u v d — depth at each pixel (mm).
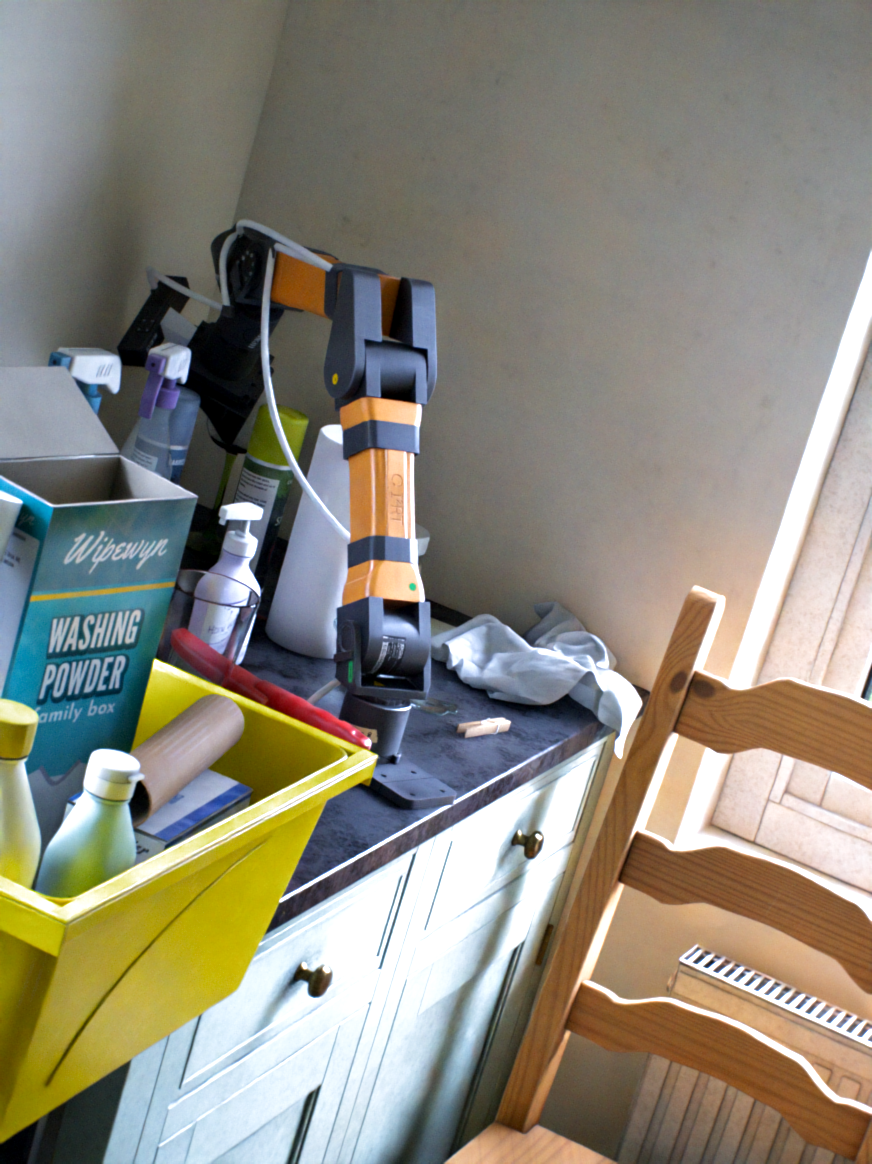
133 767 1925
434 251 3196
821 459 3129
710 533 3116
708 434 3099
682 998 3124
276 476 3064
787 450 3065
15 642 2030
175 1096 2394
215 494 3362
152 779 1991
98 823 1922
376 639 2674
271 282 2896
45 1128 2343
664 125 3062
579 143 3105
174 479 3040
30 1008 1823
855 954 2968
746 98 3020
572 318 3142
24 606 2022
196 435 3360
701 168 3053
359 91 3202
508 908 3063
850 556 3179
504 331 3177
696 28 3030
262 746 2188
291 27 3224
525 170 3136
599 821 3227
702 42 3030
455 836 2810
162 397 2893
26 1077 1868
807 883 2983
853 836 3230
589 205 3112
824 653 3207
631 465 3141
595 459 3158
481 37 3132
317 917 2541
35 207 2893
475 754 2833
